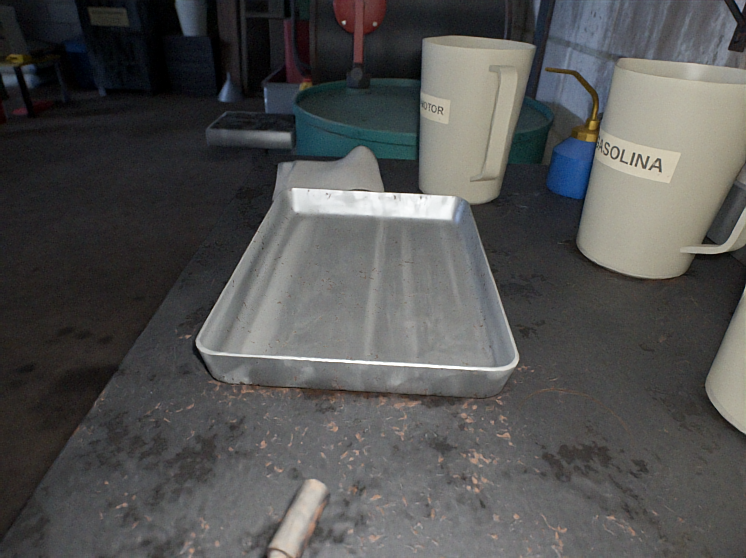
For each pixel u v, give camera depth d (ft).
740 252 1.717
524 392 1.121
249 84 18.256
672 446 1.004
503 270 1.604
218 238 1.720
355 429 1.009
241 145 3.967
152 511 0.838
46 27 17.284
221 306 1.197
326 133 3.030
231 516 0.836
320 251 1.647
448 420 1.040
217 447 0.957
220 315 1.187
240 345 1.210
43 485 0.872
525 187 2.287
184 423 1.005
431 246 1.710
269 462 0.932
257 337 1.240
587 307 1.435
